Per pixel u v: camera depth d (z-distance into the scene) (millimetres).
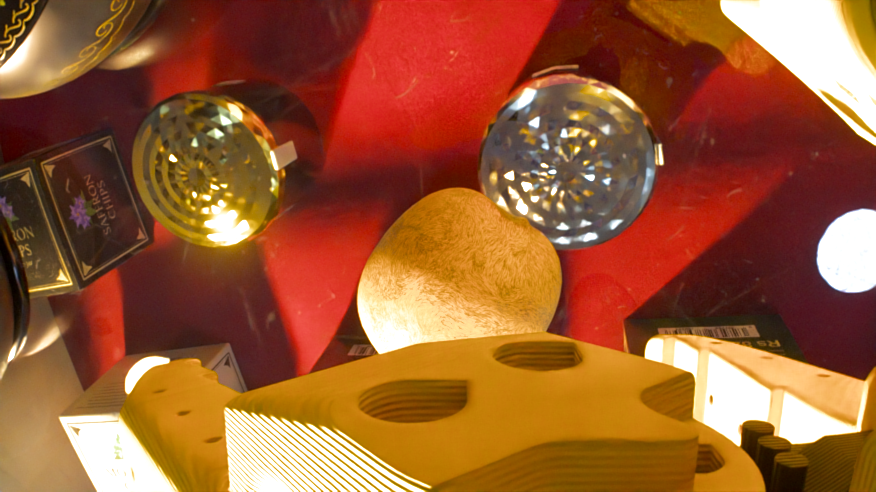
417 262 147
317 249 434
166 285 467
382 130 395
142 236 444
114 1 140
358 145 402
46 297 493
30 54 137
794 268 382
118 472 431
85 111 427
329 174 412
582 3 349
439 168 398
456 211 150
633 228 390
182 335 482
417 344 52
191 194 345
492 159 311
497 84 373
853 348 393
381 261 155
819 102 344
